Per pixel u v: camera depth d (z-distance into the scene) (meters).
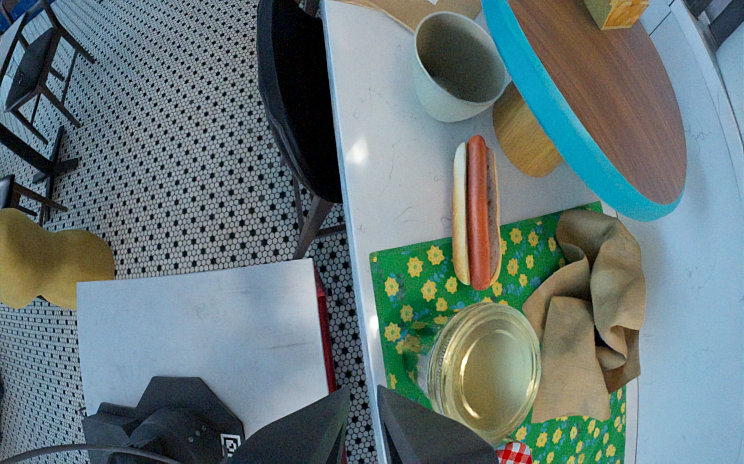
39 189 1.058
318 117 0.562
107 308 0.348
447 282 0.267
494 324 0.151
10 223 0.430
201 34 1.402
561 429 0.235
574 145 0.145
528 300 0.267
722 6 0.661
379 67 0.321
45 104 1.194
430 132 0.306
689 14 0.138
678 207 0.205
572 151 0.148
